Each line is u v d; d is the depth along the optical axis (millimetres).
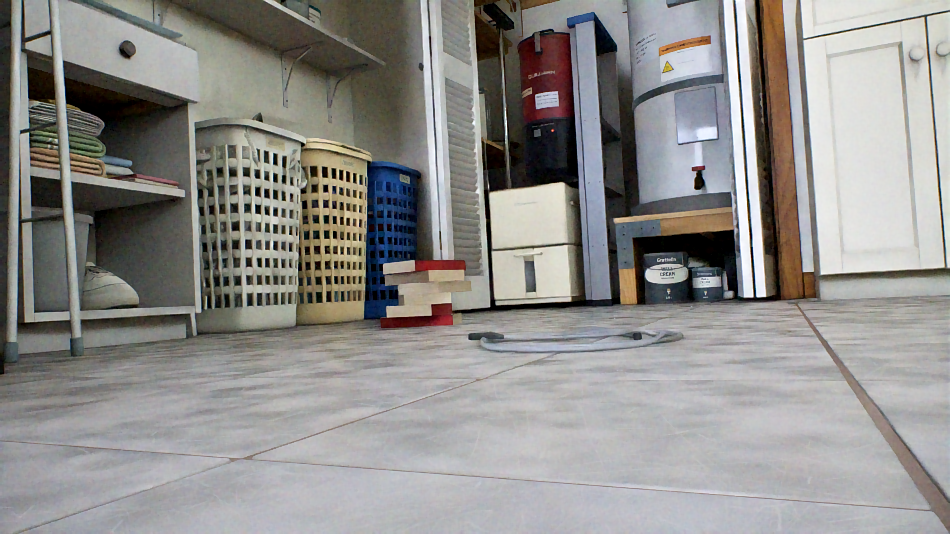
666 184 2555
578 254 2701
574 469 235
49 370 818
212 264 1792
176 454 301
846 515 174
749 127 1978
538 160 3037
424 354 754
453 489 217
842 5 1792
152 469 268
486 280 2638
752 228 1972
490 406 378
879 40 1749
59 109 1088
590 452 258
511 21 3254
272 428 346
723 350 621
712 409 333
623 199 2891
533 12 3424
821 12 1814
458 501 204
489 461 253
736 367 491
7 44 1149
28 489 247
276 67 2443
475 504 200
